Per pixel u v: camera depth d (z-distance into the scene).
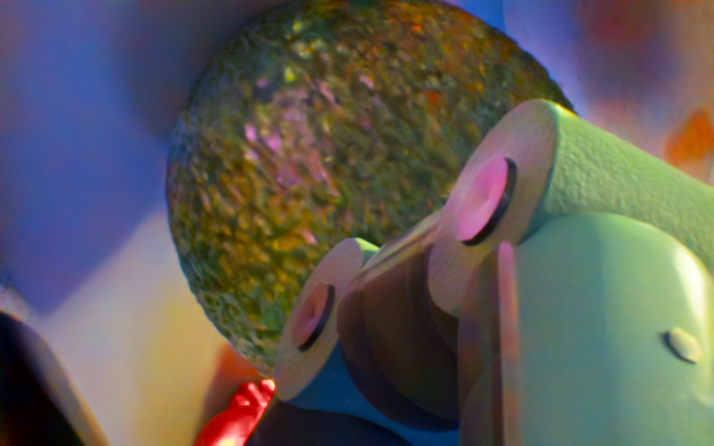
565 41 0.335
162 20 0.315
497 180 0.106
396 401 0.120
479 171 0.109
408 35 0.287
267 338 0.287
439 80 0.282
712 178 0.289
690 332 0.096
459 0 0.347
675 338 0.094
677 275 0.099
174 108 0.327
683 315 0.096
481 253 0.105
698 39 0.300
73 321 0.345
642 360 0.092
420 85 0.280
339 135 0.276
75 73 0.312
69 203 0.328
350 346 0.121
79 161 0.324
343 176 0.274
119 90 0.319
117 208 0.334
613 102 0.326
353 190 0.273
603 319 0.094
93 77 0.314
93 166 0.326
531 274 0.098
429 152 0.274
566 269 0.097
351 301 0.121
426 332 0.113
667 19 0.306
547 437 0.089
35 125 0.314
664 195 0.105
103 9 0.307
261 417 0.130
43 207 0.326
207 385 0.374
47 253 0.332
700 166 0.307
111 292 0.346
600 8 0.321
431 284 0.109
